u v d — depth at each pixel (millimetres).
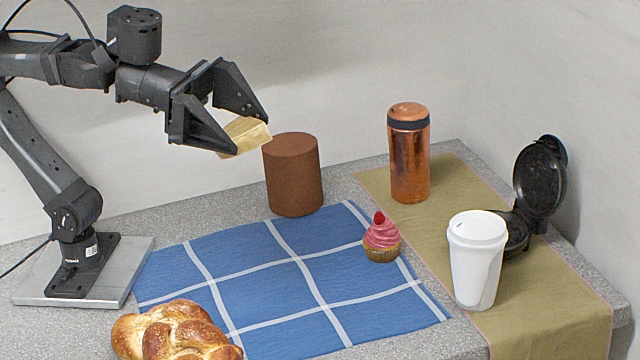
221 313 1464
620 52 1215
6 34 1398
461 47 1708
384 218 1486
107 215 1753
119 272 1567
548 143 1411
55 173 1476
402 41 1675
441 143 1814
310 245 1581
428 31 1673
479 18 1617
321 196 1663
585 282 1400
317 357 1350
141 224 1715
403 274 1479
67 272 1556
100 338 1458
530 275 1433
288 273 1525
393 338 1360
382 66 1697
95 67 1267
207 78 1260
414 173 1600
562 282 1408
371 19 1635
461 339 1337
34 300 1544
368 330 1380
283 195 1634
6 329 1513
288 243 1595
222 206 1726
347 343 1363
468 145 1834
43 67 1320
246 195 1746
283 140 1632
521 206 1492
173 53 1593
